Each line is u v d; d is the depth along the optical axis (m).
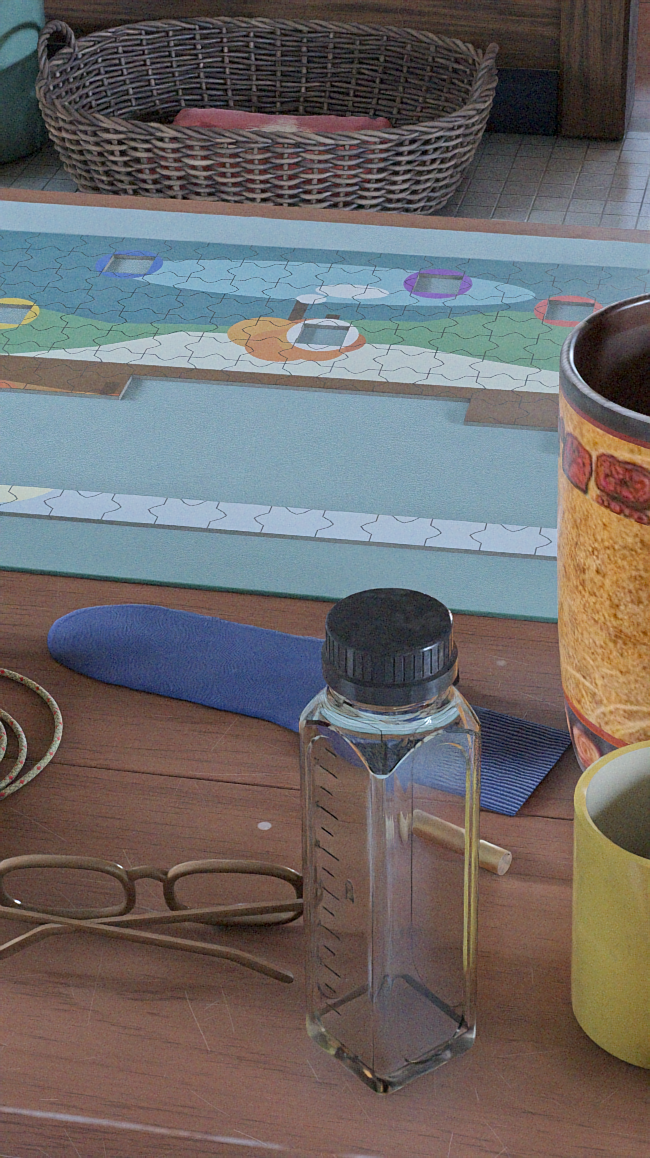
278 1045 0.904
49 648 1.139
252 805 1.033
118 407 1.347
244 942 0.955
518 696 1.101
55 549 1.214
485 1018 0.915
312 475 1.276
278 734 1.078
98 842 1.012
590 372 0.999
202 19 3.693
